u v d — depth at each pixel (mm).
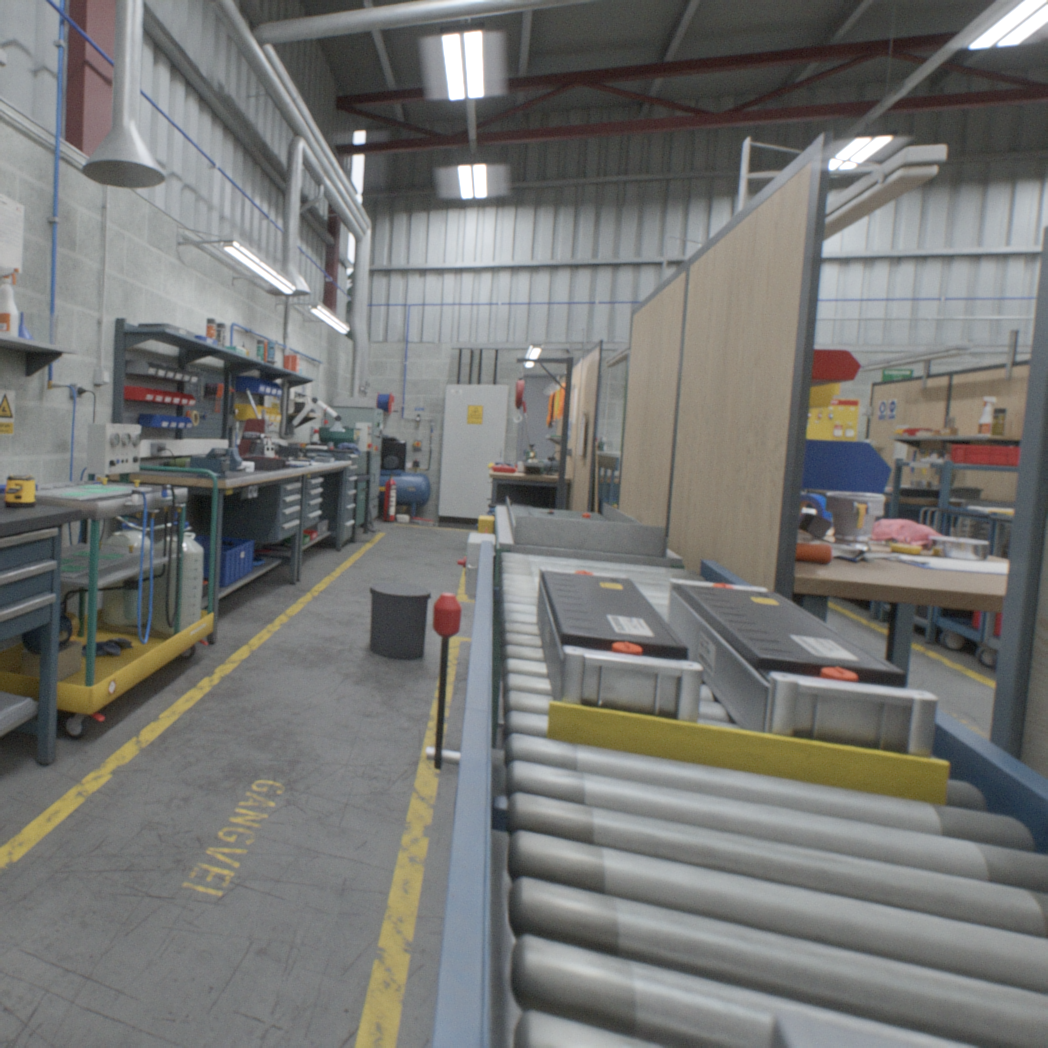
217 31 5558
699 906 621
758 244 2017
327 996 1537
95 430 3473
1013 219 8301
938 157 1927
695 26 7693
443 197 10344
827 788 796
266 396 6818
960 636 4550
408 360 10437
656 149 9428
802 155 1751
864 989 525
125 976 1567
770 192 1949
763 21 7548
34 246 3342
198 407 5249
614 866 650
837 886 652
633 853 703
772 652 919
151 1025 1442
